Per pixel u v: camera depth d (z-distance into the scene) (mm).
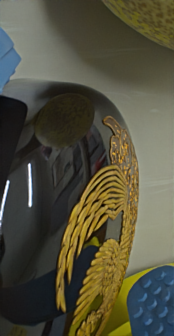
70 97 93
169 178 164
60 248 84
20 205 78
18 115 86
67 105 91
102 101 103
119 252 112
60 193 83
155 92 147
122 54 138
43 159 82
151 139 155
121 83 142
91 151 92
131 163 115
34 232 79
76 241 88
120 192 106
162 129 154
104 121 99
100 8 130
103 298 109
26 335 82
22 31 126
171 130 155
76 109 92
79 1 127
